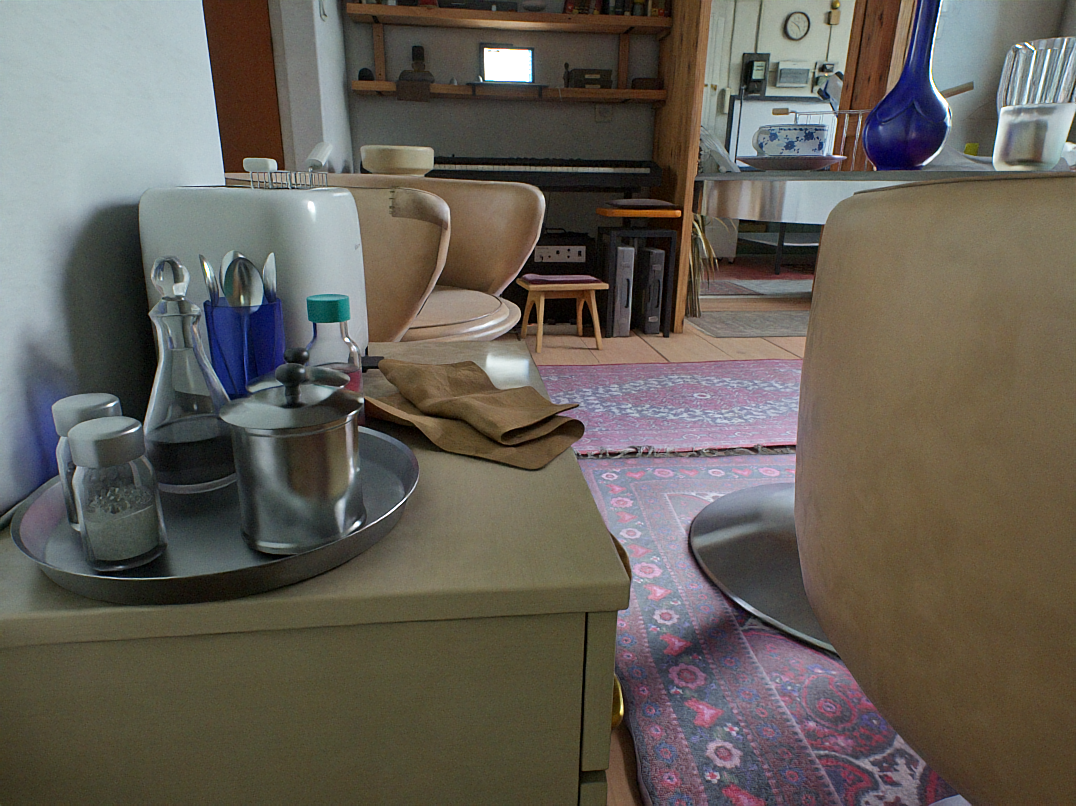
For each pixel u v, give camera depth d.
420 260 1.058
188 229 0.577
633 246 3.115
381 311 1.090
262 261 0.589
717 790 0.794
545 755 0.419
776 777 0.812
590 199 3.544
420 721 0.401
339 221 0.667
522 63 3.257
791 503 1.343
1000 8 3.487
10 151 0.478
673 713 0.905
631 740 0.869
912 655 0.395
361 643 0.381
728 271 5.487
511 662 0.396
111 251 0.610
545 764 0.421
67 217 0.544
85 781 0.388
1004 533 0.334
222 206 0.577
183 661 0.372
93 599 0.359
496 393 0.631
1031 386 0.314
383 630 0.380
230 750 0.392
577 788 0.430
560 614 0.389
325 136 2.664
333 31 2.913
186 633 0.360
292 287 0.603
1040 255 0.306
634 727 0.881
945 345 0.353
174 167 0.751
